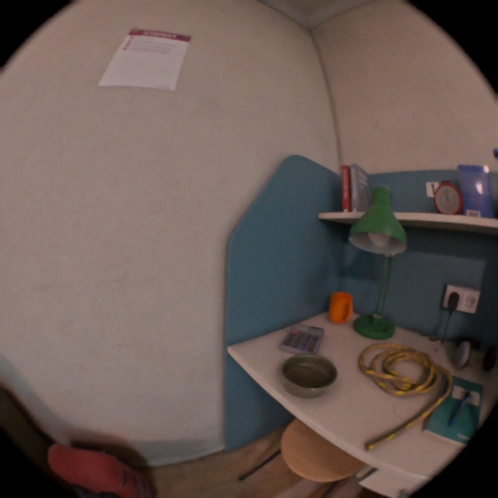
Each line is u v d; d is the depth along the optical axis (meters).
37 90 0.130
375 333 0.434
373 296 0.585
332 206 0.642
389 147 0.504
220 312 0.484
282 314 0.554
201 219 0.433
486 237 0.193
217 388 0.504
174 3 0.219
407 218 0.339
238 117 0.449
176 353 0.427
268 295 0.514
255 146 0.488
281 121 0.530
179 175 0.393
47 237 0.248
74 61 0.162
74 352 0.282
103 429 0.290
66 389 0.250
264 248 0.489
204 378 0.476
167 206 0.389
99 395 0.306
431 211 0.383
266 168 0.515
